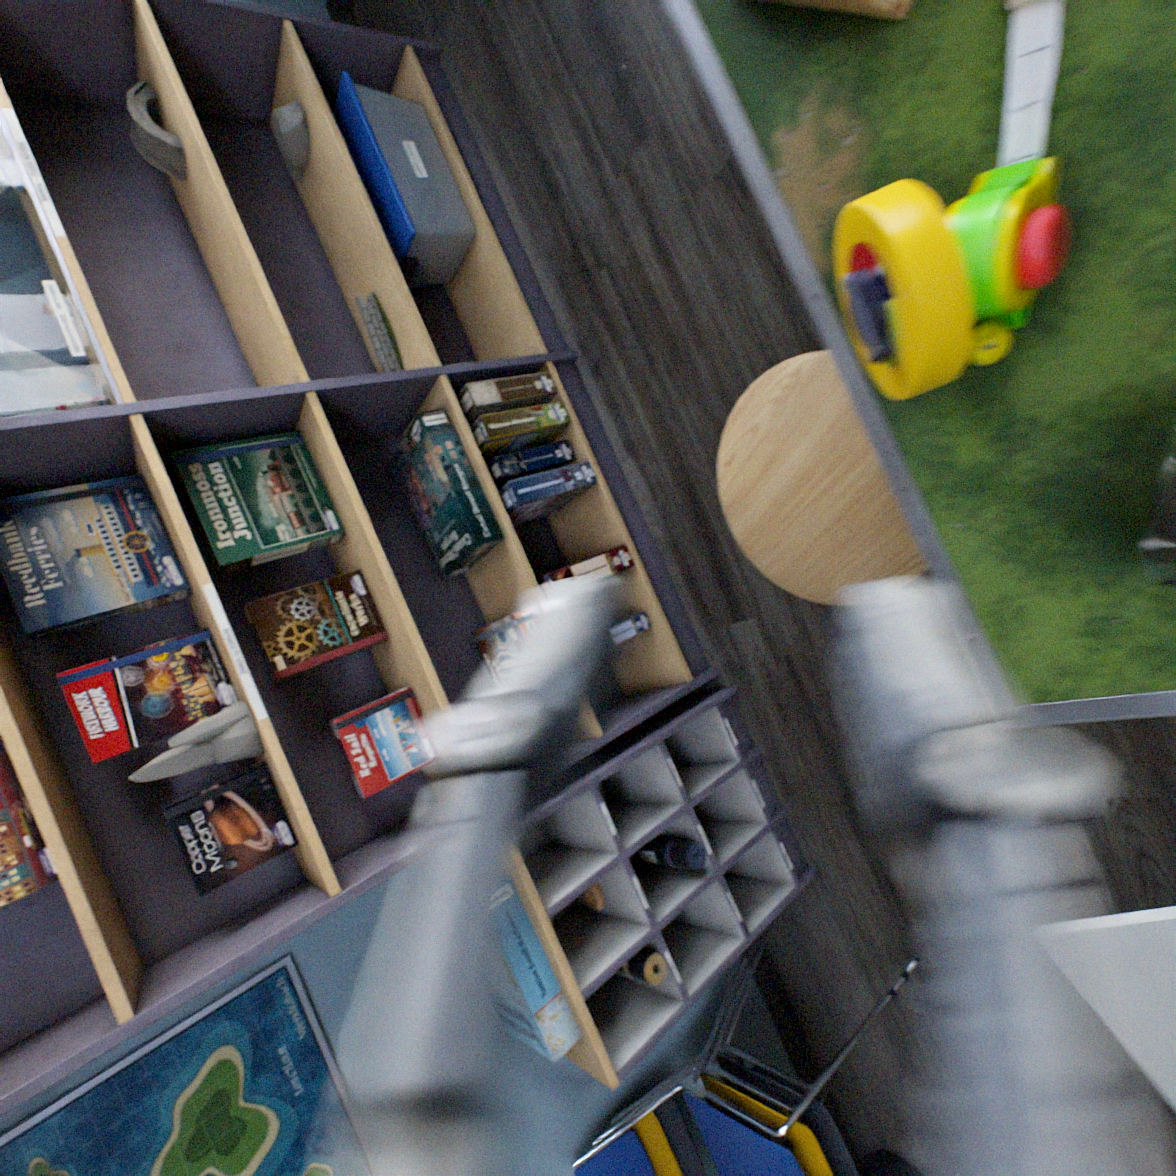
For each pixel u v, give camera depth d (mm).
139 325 1680
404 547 1907
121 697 1304
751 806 1910
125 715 1300
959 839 63
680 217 1574
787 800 1928
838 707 1677
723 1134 1654
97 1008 1220
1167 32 306
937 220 326
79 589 1327
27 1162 1195
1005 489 420
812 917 2007
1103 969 448
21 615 1266
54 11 1529
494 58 1883
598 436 2004
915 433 452
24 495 1333
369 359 2009
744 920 1811
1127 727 1190
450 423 1740
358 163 1927
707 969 1667
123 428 1340
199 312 1771
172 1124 1312
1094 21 323
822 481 782
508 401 1838
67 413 1243
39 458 1316
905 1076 1916
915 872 1656
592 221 1793
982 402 414
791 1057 2172
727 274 1525
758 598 1766
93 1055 1031
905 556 732
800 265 475
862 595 94
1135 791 1213
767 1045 2139
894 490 475
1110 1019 456
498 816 65
